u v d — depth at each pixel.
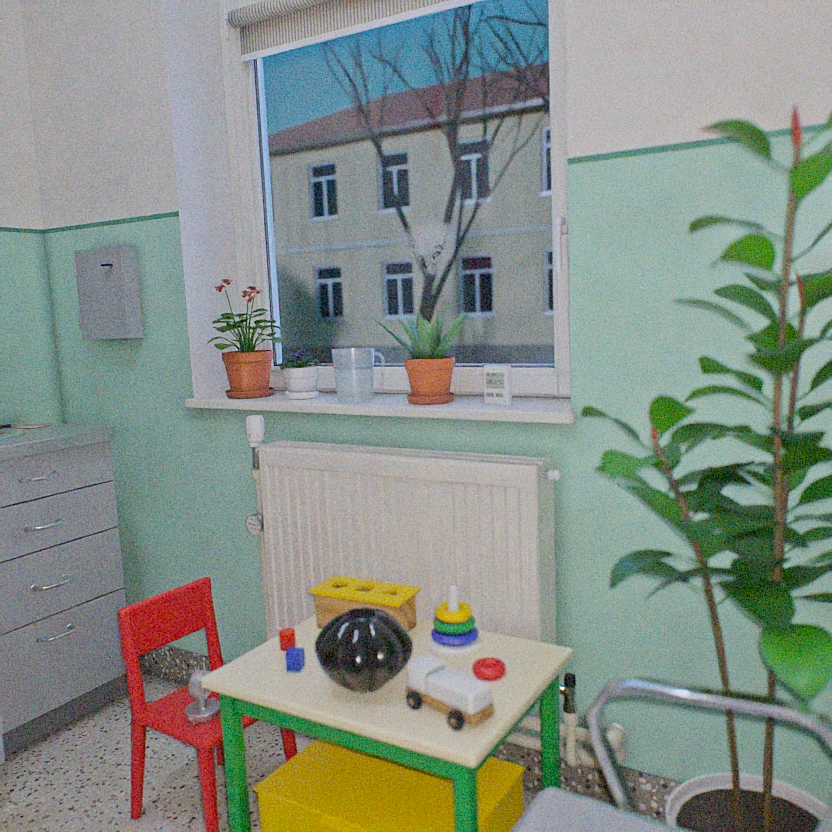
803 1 1.468
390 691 1.523
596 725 1.235
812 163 1.082
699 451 1.677
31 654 2.228
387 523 1.963
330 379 2.401
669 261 1.655
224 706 1.621
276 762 2.159
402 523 1.932
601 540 1.817
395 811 1.548
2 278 2.574
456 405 1.996
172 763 2.175
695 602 1.726
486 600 1.848
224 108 2.494
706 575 1.382
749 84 1.533
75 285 2.643
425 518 1.895
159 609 1.950
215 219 2.479
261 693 1.536
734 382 1.622
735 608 1.684
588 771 1.906
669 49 1.598
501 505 1.786
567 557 1.867
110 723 2.402
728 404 1.634
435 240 2.190
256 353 2.329
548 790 1.265
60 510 2.289
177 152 2.341
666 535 1.738
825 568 1.332
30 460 2.204
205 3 2.412
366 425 2.111
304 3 2.207
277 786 1.645
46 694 2.272
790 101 1.501
